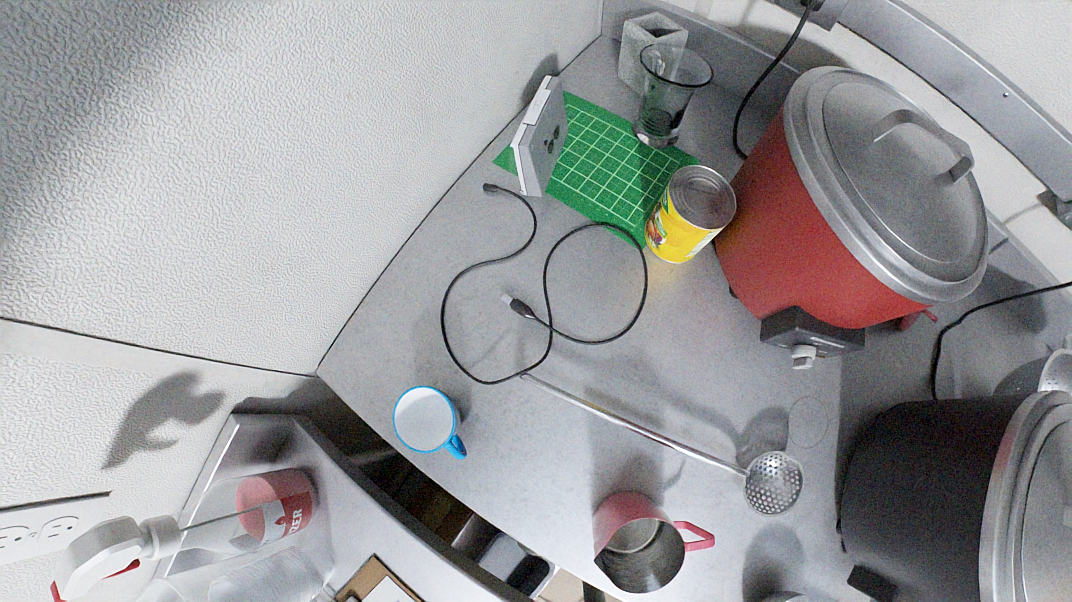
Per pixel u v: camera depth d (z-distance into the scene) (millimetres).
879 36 274
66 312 119
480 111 433
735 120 455
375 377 400
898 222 192
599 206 447
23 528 101
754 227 312
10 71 57
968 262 184
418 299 426
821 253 239
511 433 377
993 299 378
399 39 261
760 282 333
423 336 412
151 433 207
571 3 435
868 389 362
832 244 224
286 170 244
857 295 234
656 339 399
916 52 255
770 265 306
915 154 200
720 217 330
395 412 332
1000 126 232
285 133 224
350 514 351
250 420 312
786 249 275
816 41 357
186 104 144
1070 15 122
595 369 393
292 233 284
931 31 225
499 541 889
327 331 402
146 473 208
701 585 312
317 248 323
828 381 370
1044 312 316
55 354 116
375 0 215
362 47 236
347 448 482
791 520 325
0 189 70
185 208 177
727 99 503
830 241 224
